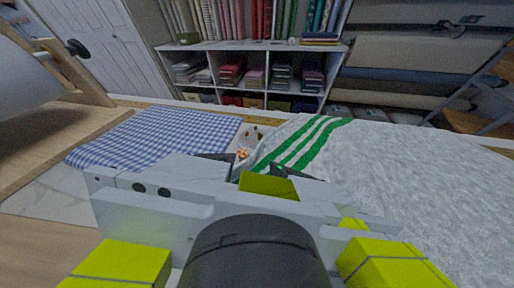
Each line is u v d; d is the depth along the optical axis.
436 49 1.002
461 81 1.080
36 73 0.200
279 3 1.069
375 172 0.178
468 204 0.144
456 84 1.109
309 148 0.218
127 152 0.221
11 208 0.160
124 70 1.581
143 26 1.171
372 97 1.364
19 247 0.118
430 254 0.115
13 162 0.203
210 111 0.325
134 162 0.199
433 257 0.113
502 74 0.692
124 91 1.887
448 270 0.106
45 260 0.111
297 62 1.569
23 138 0.250
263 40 1.293
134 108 0.352
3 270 0.105
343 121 0.266
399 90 1.522
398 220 0.137
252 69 1.443
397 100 1.315
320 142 0.224
